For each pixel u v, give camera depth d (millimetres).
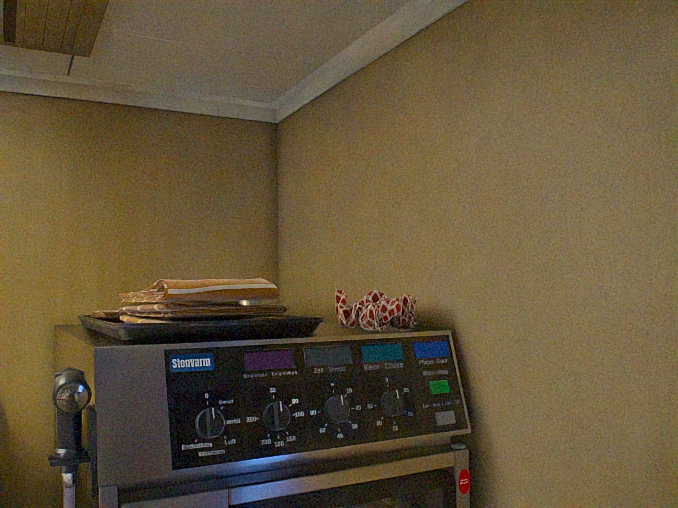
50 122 1461
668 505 691
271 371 852
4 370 1384
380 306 1020
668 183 700
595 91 791
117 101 1530
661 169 708
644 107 728
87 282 1478
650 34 722
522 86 906
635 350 734
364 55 1301
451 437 1037
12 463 1378
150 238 1554
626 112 750
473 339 993
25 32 1172
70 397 694
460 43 1033
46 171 1450
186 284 931
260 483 797
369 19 1189
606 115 776
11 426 1383
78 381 697
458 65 1037
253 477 818
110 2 1097
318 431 851
